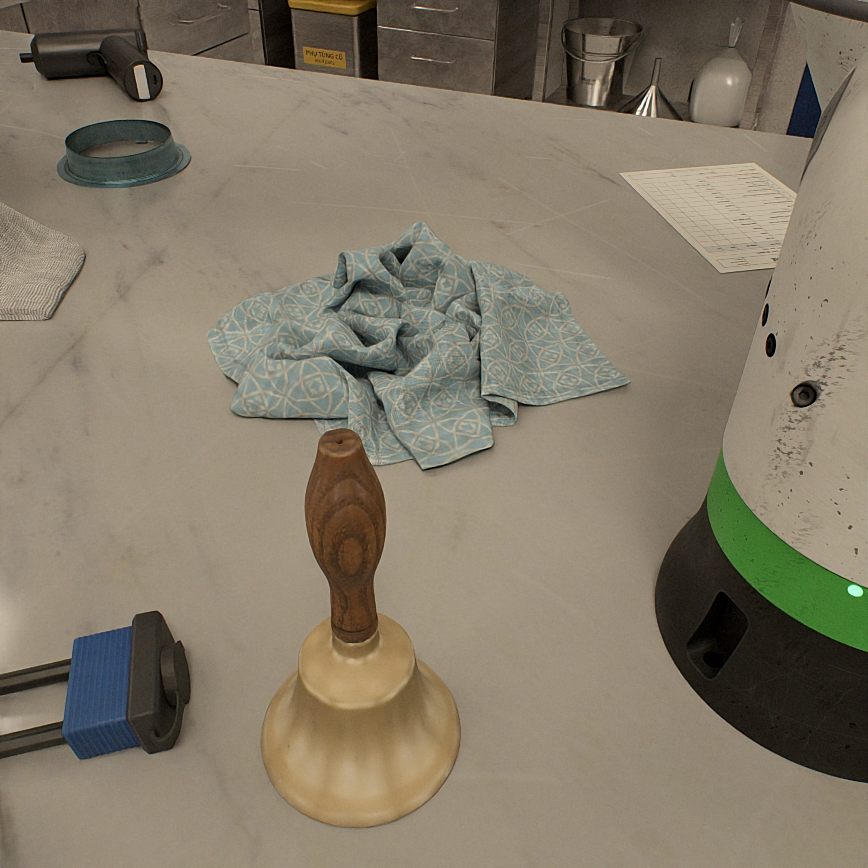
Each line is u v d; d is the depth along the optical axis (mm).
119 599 398
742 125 2800
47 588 402
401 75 3079
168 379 538
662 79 3254
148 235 698
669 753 340
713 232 716
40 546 424
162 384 534
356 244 691
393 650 309
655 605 398
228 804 321
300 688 311
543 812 320
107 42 999
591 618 393
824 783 331
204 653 375
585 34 2959
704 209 753
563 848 310
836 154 268
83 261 656
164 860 304
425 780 321
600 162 840
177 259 666
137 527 435
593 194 777
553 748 341
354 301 568
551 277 652
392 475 469
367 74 3246
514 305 568
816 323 262
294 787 318
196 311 604
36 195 757
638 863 306
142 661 338
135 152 842
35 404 515
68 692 333
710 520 351
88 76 1037
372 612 290
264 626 387
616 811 321
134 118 920
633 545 430
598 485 465
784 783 331
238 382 525
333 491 244
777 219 739
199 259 666
